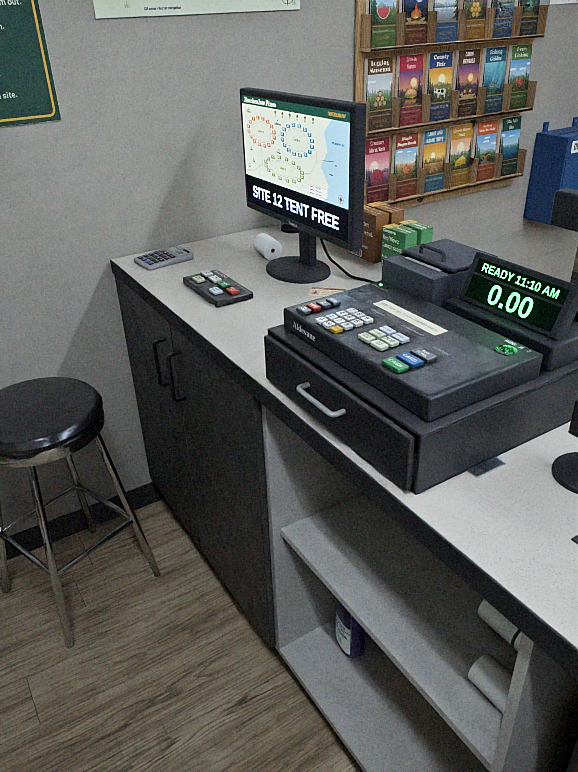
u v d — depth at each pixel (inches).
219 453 60.08
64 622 69.45
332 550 54.21
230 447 56.99
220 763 59.41
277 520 56.06
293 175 61.81
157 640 71.35
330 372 40.02
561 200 39.00
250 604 65.69
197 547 83.51
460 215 99.59
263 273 67.07
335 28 75.84
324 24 74.92
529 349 38.24
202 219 77.24
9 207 65.54
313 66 76.41
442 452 35.46
